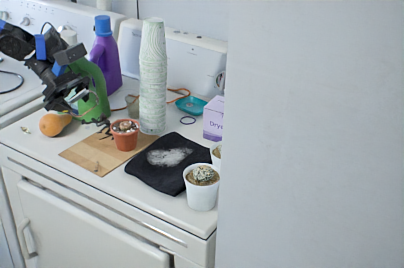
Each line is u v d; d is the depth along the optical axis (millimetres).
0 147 1368
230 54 752
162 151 1277
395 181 696
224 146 848
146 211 1130
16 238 1617
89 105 1393
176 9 1784
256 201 867
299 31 671
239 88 773
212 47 1520
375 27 612
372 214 744
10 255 1690
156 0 1816
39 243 1451
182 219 1074
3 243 1674
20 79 1628
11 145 1323
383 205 725
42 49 1165
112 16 1734
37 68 1194
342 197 760
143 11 1875
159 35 1234
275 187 827
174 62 1596
